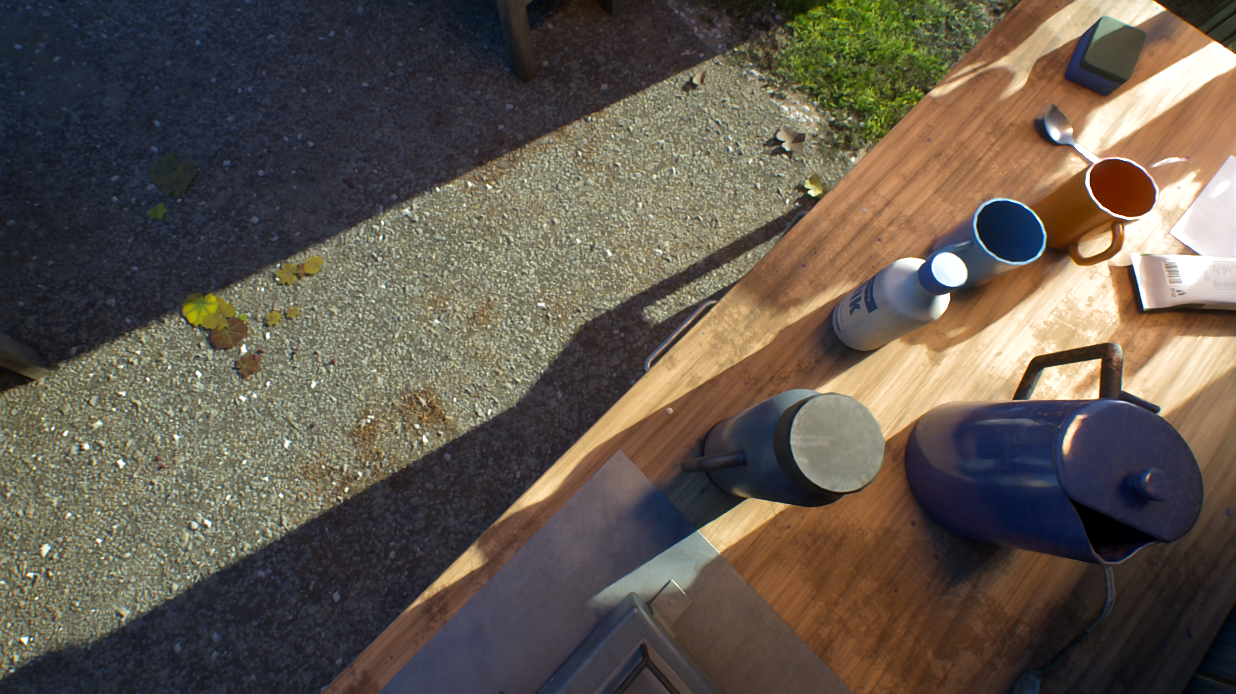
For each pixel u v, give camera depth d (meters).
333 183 1.613
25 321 1.473
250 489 1.364
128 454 1.381
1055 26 0.757
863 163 0.685
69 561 1.308
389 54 1.754
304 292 1.516
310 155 1.641
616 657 0.457
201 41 1.750
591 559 0.545
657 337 1.503
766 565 0.548
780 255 0.646
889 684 0.520
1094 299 0.640
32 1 1.778
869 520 0.562
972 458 0.488
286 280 1.520
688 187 1.639
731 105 1.728
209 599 1.291
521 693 0.509
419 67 1.742
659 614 0.518
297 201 1.596
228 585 1.301
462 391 1.448
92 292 1.501
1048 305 0.636
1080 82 0.723
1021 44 0.746
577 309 1.519
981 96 0.720
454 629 0.523
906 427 0.591
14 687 1.232
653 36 1.800
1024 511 0.443
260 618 1.282
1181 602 0.547
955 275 0.453
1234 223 0.672
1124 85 0.730
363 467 1.386
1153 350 0.623
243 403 1.424
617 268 1.559
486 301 1.521
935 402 0.600
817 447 0.329
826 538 0.556
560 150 1.665
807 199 1.638
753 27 1.823
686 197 1.629
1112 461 0.401
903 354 0.615
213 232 1.561
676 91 1.739
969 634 0.534
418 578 1.315
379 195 1.608
